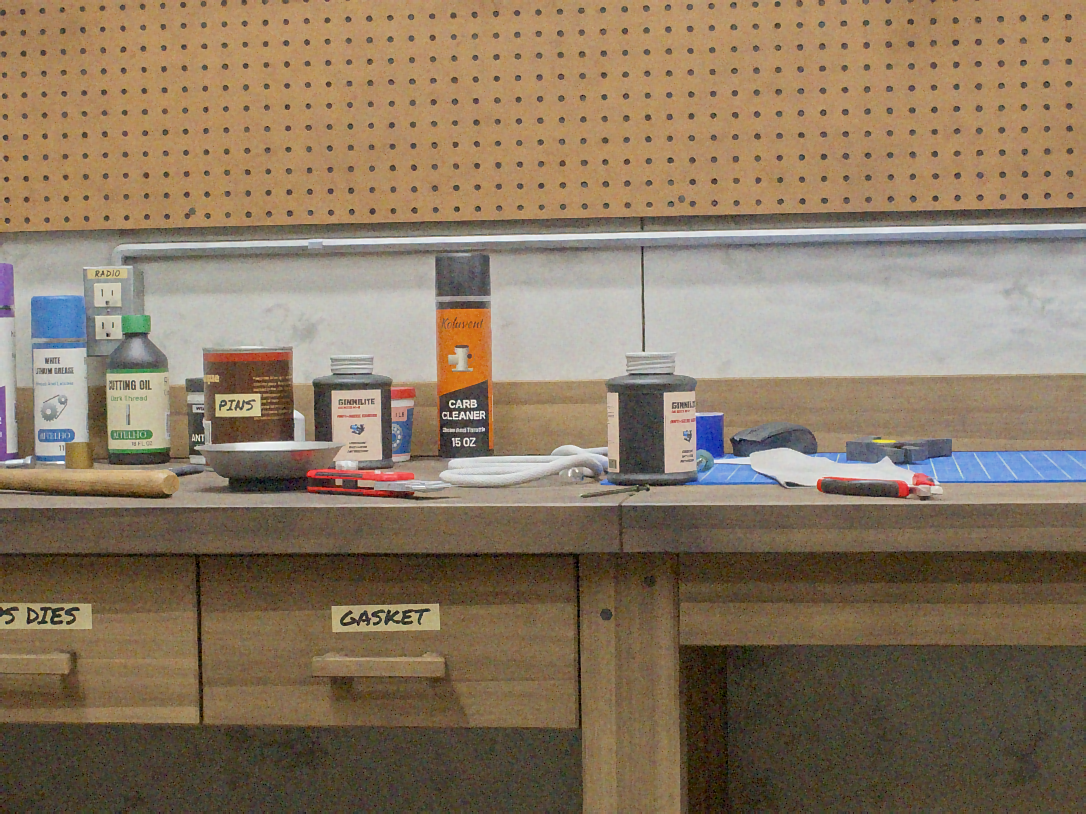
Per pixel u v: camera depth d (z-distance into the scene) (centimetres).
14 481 224.4
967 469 233.9
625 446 222.0
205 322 279.4
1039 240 264.5
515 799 276.3
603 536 202.7
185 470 247.8
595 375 272.7
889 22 263.5
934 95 263.1
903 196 264.1
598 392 270.8
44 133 278.9
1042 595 202.6
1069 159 261.1
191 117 276.1
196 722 214.5
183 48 275.8
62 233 281.6
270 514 207.1
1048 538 197.0
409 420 265.5
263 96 274.6
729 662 271.8
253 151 275.1
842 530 199.6
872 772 269.8
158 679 214.7
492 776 276.6
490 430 264.8
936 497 202.5
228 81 275.2
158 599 214.4
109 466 266.1
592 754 208.7
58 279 282.0
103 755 283.7
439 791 277.6
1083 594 202.0
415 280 275.4
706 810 262.9
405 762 278.1
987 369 265.9
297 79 273.9
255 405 251.5
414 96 272.0
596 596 208.0
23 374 283.1
